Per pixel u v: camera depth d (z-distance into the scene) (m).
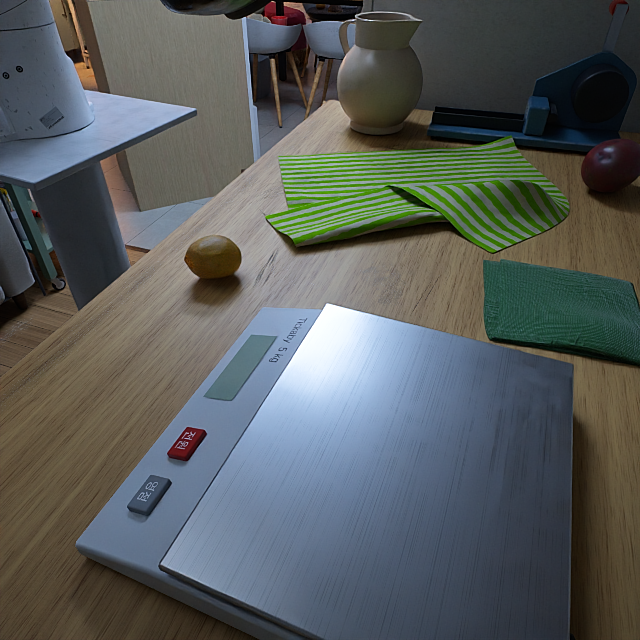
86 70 4.572
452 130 0.808
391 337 0.384
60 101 0.745
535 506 0.275
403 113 0.806
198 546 0.258
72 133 0.764
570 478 0.289
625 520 0.311
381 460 0.298
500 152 0.776
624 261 0.540
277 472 0.292
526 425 0.319
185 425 0.344
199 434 0.328
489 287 0.496
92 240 0.883
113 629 0.264
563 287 0.493
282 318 0.429
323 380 0.349
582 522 0.310
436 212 0.594
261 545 0.259
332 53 3.025
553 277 0.507
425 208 0.610
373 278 0.515
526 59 0.880
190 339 0.442
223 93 2.291
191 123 2.303
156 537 0.274
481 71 0.915
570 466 0.295
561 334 0.435
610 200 0.653
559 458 0.299
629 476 0.335
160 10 1.995
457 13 0.874
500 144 0.787
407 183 0.688
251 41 3.087
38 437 0.360
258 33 3.032
